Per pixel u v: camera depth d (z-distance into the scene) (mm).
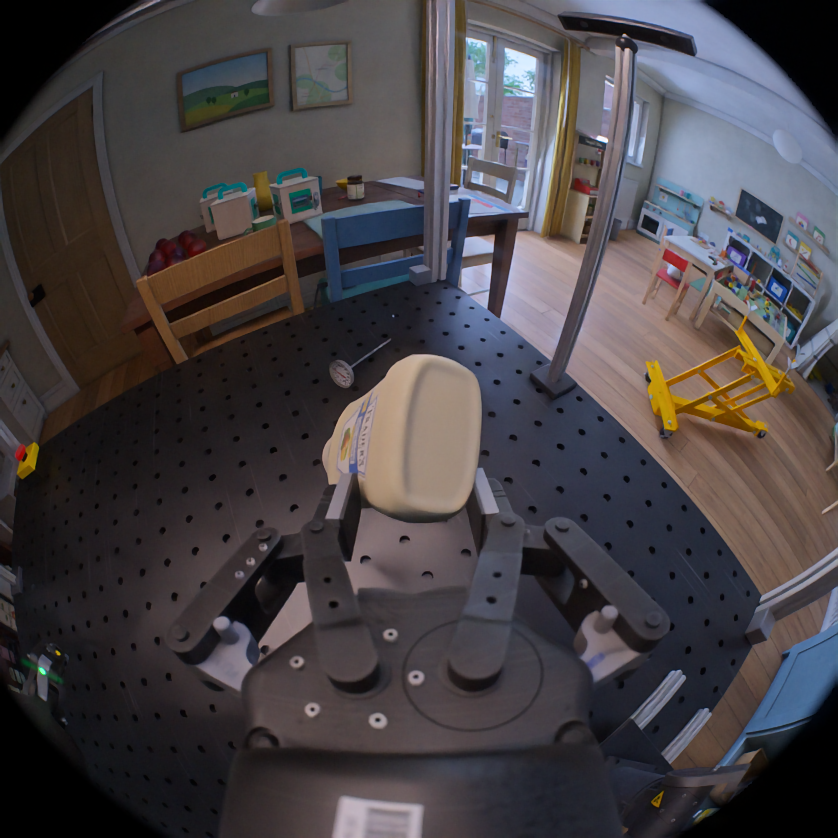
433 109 459
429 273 740
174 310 797
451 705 51
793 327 2145
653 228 3640
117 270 1339
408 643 68
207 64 772
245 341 620
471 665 54
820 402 1568
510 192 1358
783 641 519
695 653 236
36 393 1264
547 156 2451
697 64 710
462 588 85
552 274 2402
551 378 533
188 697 212
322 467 434
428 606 79
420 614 76
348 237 669
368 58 1222
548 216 2773
